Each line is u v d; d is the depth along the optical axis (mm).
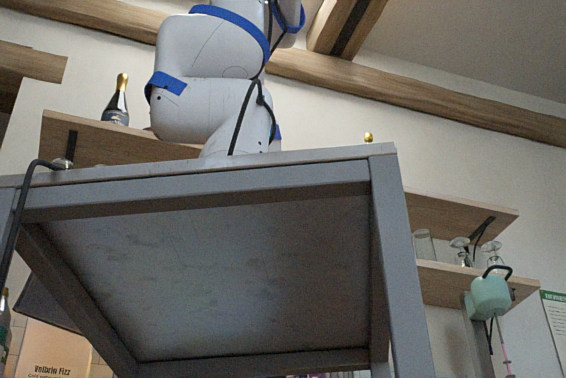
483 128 2890
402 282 507
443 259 2340
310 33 2767
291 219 662
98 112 2188
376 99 2735
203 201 590
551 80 3114
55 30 2341
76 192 596
